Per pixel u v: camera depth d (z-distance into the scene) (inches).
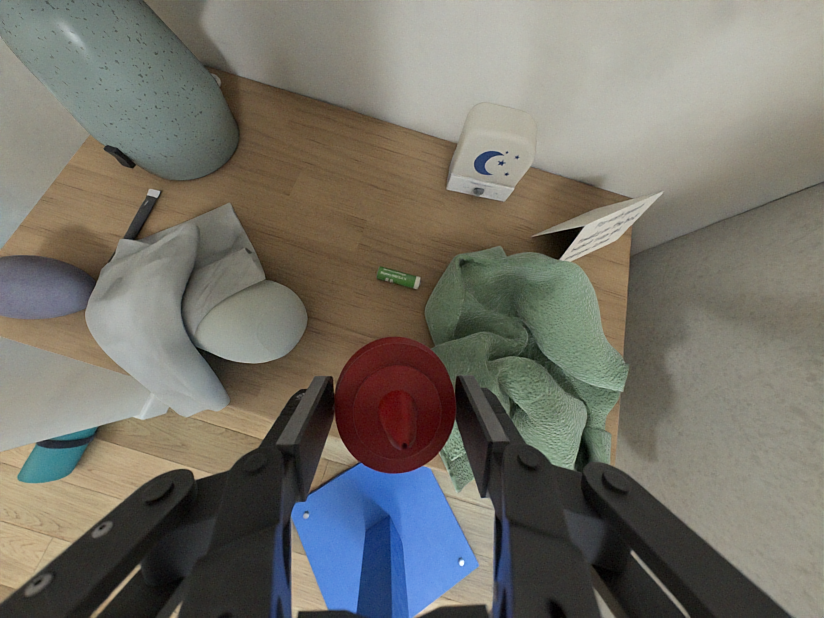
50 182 18.86
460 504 35.93
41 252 10.21
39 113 17.40
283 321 7.75
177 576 2.13
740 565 9.14
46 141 18.08
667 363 13.47
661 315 14.53
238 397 9.52
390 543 29.51
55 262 8.74
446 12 8.57
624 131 10.45
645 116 9.73
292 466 2.68
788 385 9.31
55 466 30.52
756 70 7.75
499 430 2.93
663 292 14.82
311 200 11.68
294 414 3.13
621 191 13.20
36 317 8.50
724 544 9.65
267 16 10.27
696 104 8.94
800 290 9.72
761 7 6.66
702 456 11.01
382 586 24.61
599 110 9.99
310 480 3.08
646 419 13.64
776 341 9.93
